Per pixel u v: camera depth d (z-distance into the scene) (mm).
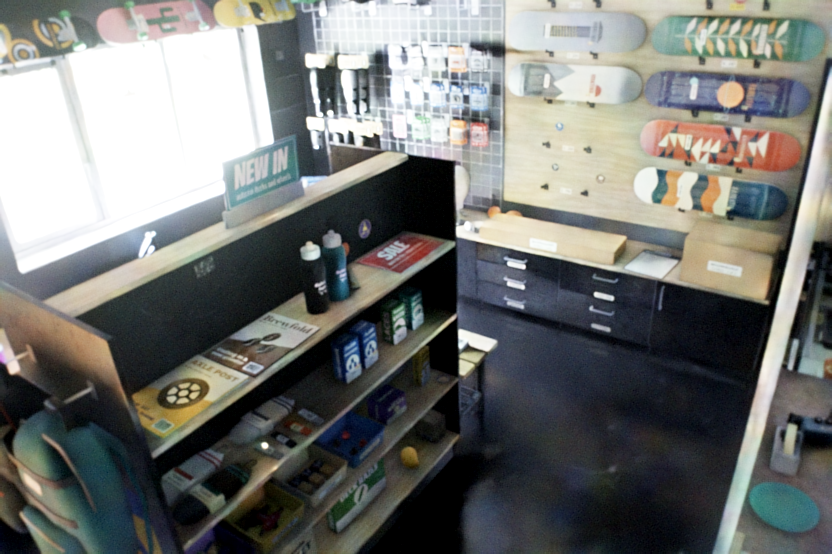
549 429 3054
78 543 1375
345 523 2407
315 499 2072
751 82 3022
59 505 1321
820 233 3148
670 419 3065
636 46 3261
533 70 3640
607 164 3660
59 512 1350
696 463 2790
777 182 3171
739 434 2938
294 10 4470
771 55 2902
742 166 3176
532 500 2660
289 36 4546
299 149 4894
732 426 2991
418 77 4178
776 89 2965
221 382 1656
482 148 4121
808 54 2830
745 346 3232
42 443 1318
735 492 927
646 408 3150
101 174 3762
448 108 4144
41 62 3339
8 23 3004
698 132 3258
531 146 3893
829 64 2849
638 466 2798
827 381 1815
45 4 3127
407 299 2410
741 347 3247
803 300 3073
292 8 4450
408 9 4011
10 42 2978
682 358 3514
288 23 4510
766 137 3083
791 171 3112
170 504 1687
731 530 959
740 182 3246
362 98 4364
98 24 3363
